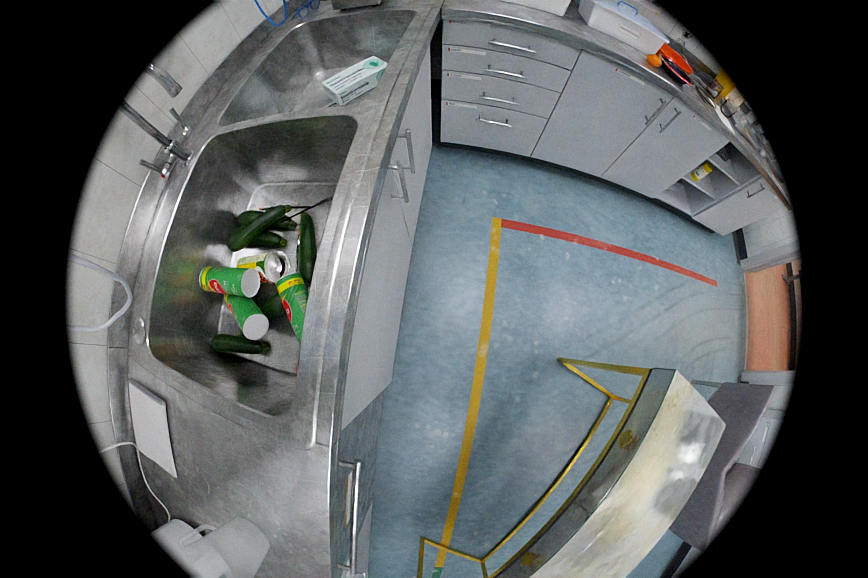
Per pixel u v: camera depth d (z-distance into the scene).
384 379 0.925
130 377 0.330
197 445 0.317
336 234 0.367
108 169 0.204
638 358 1.214
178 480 0.299
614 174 1.176
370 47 0.646
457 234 1.311
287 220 0.610
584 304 1.260
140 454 0.299
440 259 1.293
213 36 0.300
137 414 0.300
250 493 0.308
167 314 0.407
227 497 0.303
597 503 0.433
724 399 0.766
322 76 0.734
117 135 0.191
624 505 0.417
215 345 0.542
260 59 0.460
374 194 0.389
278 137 0.462
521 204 1.337
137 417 0.299
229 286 0.487
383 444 1.165
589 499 0.467
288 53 0.543
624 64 0.504
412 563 1.041
